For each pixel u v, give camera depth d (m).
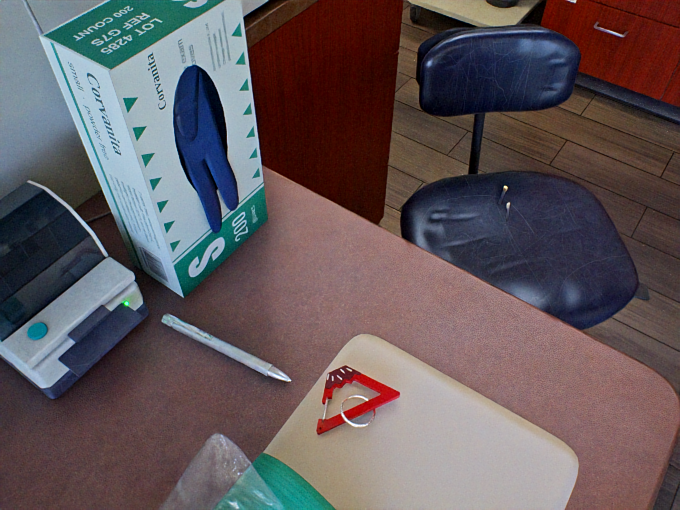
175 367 0.532
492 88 1.153
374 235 0.631
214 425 0.499
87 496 0.462
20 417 0.502
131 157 0.448
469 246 1.100
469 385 0.523
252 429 0.497
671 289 1.654
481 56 1.109
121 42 0.407
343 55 1.097
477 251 1.092
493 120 2.110
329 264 0.606
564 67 1.129
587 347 0.548
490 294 0.585
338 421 0.496
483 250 1.093
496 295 0.584
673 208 1.847
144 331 0.556
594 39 2.021
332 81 1.107
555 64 1.126
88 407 0.508
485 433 0.496
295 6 0.914
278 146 1.055
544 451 0.487
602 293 1.031
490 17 2.304
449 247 1.097
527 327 0.561
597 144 2.033
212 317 0.566
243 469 0.476
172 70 0.431
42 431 0.495
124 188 0.494
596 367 0.535
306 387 0.521
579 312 1.013
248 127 0.539
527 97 1.170
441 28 2.484
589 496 0.465
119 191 0.504
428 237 1.113
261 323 0.562
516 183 1.195
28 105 0.554
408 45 2.403
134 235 0.550
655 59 1.946
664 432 0.498
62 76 0.430
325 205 0.658
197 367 0.533
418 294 0.584
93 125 0.452
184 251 0.545
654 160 1.984
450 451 0.486
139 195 0.485
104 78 0.396
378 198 1.575
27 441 0.489
